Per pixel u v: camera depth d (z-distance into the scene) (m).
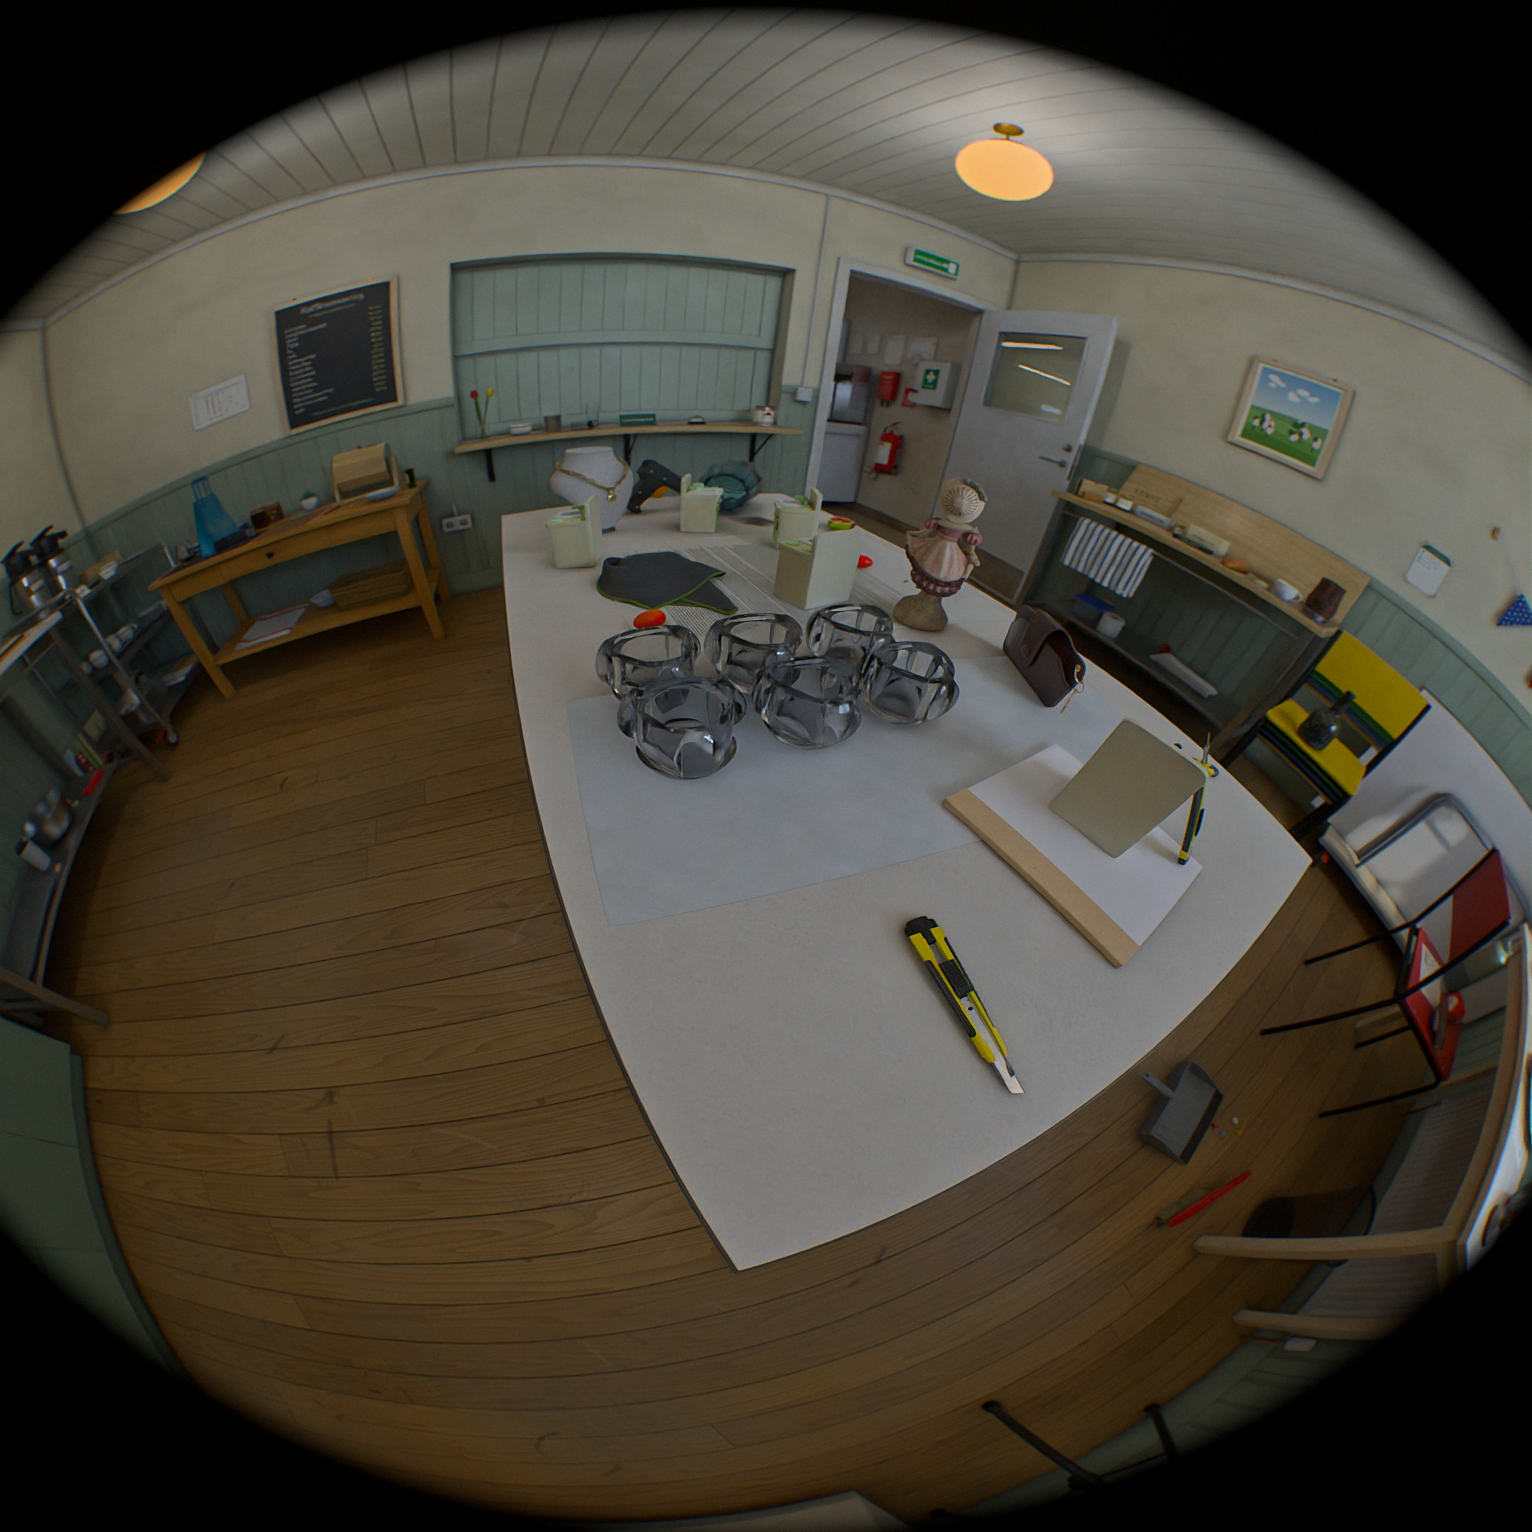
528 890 1.082
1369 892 0.974
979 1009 0.274
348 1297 0.262
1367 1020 0.693
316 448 1.265
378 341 0.986
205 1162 0.381
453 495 1.780
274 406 0.987
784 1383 0.268
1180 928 0.324
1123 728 0.316
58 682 0.792
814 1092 0.240
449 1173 0.580
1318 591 0.980
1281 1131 0.560
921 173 0.547
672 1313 0.411
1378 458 0.579
